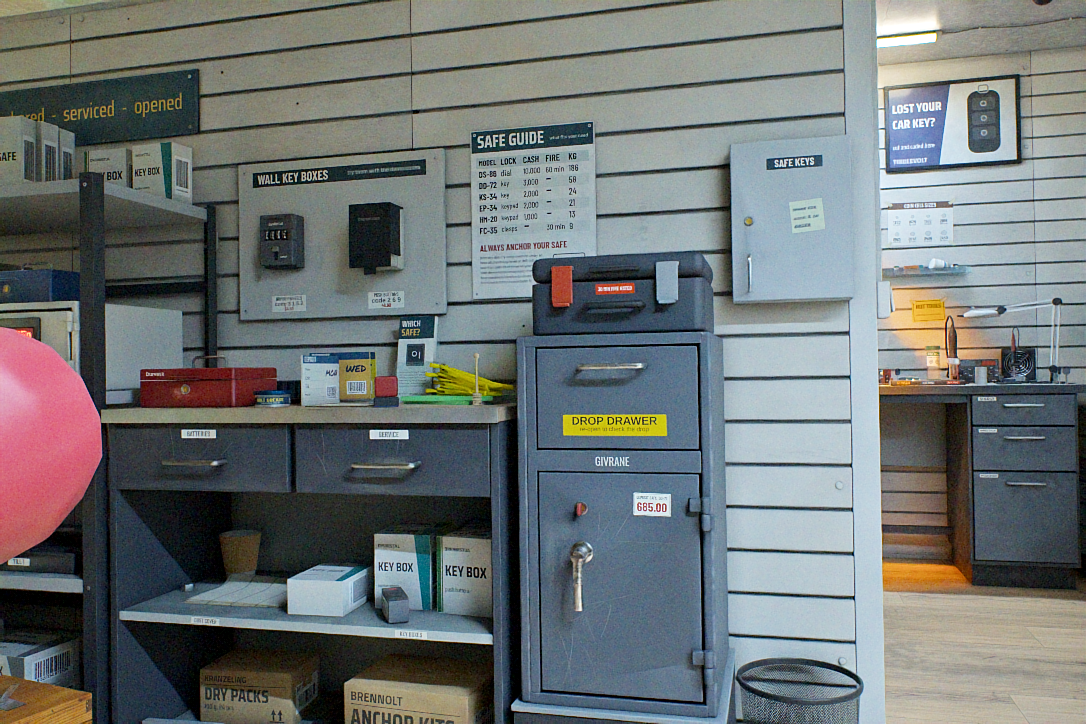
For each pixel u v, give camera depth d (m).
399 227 2.228
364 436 1.815
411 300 2.258
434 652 2.233
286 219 2.283
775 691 2.040
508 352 2.211
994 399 3.719
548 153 2.183
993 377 4.026
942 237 4.315
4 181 2.317
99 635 1.966
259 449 1.877
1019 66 4.235
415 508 2.250
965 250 4.289
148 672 2.061
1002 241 4.248
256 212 2.374
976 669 2.748
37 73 2.586
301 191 2.341
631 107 2.138
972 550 3.752
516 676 1.830
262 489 1.875
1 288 2.127
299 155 2.365
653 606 1.669
